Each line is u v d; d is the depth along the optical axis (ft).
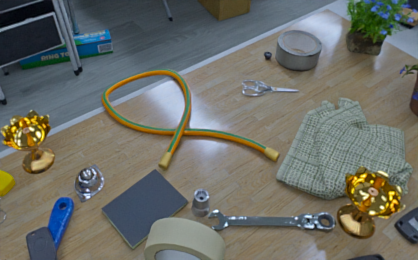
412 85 2.962
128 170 2.408
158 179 2.319
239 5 8.040
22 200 2.259
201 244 1.706
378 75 3.049
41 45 6.212
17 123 2.350
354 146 2.381
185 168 2.416
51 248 1.939
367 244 2.054
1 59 5.951
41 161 2.407
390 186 2.000
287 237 2.085
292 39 3.242
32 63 6.915
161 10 8.380
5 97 6.426
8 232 2.116
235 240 2.075
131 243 2.032
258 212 2.194
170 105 2.821
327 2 8.580
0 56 5.929
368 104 2.815
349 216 2.118
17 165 2.441
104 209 2.177
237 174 2.381
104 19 8.134
